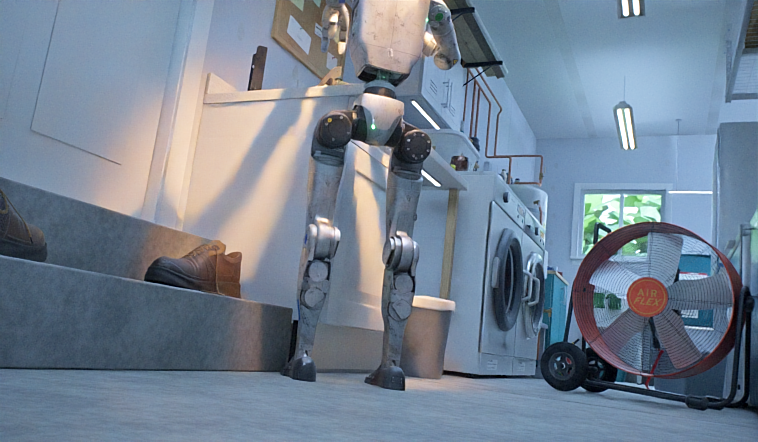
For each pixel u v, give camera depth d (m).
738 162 4.352
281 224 2.056
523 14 5.107
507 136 6.555
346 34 2.111
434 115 3.685
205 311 1.516
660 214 7.197
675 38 5.195
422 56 3.439
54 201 1.452
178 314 1.432
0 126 1.672
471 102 5.365
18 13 1.704
